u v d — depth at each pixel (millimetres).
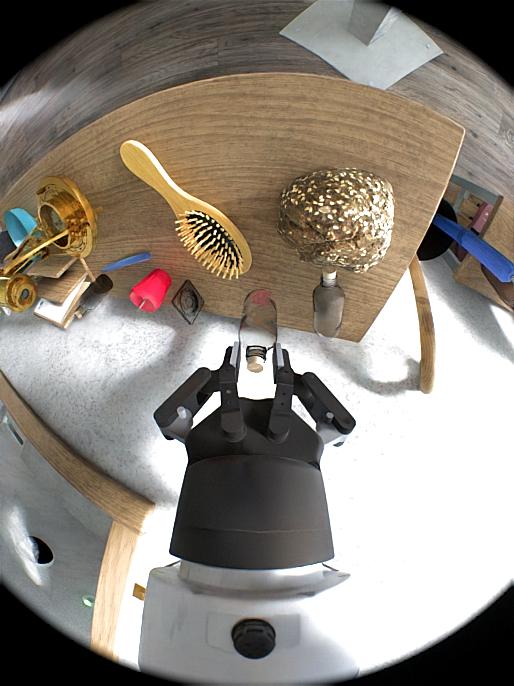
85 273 310
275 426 105
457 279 422
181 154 141
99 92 324
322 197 129
